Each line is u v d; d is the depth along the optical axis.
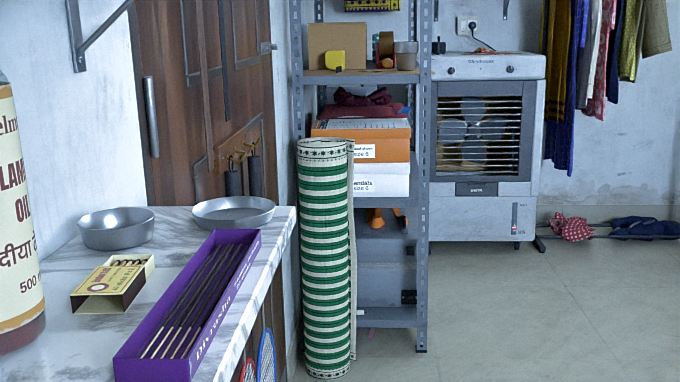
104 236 0.550
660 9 2.829
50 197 0.560
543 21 2.995
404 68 2.075
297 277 2.225
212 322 0.395
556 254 3.059
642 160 3.382
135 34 0.757
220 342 0.394
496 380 2.006
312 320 1.985
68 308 0.447
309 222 1.900
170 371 0.346
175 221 0.639
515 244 3.109
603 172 3.410
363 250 2.208
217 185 1.138
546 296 2.602
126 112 0.729
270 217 0.625
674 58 3.238
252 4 1.460
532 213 2.989
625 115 3.326
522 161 2.927
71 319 0.430
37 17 0.540
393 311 2.228
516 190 2.964
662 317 2.400
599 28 2.777
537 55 2.813
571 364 2.089
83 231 0.555
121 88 0.715
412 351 2.193
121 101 0.715
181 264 0.524
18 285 0.378
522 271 2.863
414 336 2.297
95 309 0.442
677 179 3.397
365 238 2.202
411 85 2.978
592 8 2.782
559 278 2.778
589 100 3.038
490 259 3.014
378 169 2.055
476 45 3.279
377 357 2.159
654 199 3.432
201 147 1.038
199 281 0.486
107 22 0.596
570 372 2.043
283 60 1.926
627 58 2.898
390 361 2.132
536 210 3.231
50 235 0.559
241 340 0.415
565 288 2.674
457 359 2.135
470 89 2.856
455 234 3.037
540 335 2.284
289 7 1.911
